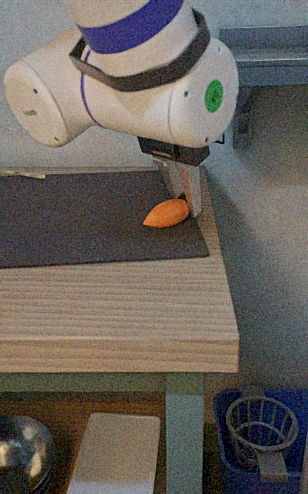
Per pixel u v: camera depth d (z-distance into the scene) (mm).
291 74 821
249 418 1328
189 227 811
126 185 1004
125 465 1091
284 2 991
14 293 644
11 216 865
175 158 756
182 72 442
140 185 1002
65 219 850
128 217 854
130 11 404
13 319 591
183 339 554
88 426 1188
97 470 1081
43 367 576
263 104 1075
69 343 560
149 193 959
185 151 729
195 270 690
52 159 1140
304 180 1147
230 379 1410
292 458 1451
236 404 1294
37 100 540
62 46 555
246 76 823
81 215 865
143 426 1186
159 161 790
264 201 1171
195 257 723
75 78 536
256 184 1153
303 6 993
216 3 994
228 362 566
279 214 1185
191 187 790
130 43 424
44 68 535
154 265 705
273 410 1308
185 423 655
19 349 565
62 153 1133
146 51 430
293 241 1215
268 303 1296
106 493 1032
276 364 1382
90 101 533
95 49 444
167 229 806
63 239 778
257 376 1402
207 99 475
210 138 498
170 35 430
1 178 1052
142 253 730
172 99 454
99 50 441
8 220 849
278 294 1283
